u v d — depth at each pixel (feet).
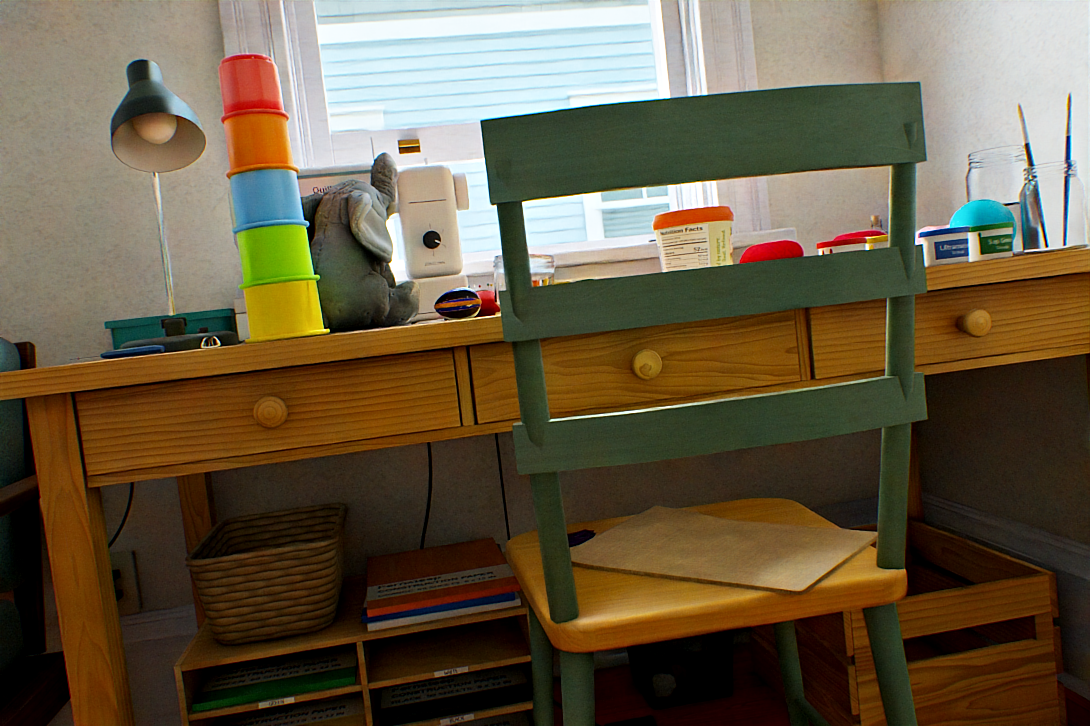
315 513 5.191
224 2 5.446
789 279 2.574
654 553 3.318
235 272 5.594
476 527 5.915
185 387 3.420
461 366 3.609
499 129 2.449
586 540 3.618
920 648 5.668
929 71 5.724
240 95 3.504
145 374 3.273
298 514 5.176
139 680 5.550
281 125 3.578
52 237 5.411
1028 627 4.724
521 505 5.958
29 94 5.355
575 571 3.254
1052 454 5.044
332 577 4.392
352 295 3.993
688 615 2.750
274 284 3.512
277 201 3.528
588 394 3.680
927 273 3.766
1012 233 4.238
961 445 5.874
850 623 4.355
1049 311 4.011
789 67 6.129
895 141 2.587
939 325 3.926
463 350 3.608
